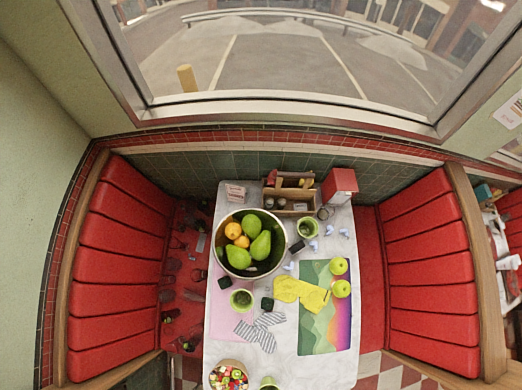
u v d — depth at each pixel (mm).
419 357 438
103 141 591
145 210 846
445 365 295
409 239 765
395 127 488
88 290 435
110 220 609
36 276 284
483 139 383
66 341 292
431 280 556
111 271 572
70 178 474
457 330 325
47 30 153
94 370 315
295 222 785
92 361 327
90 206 538
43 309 272
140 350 599
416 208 753
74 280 419
